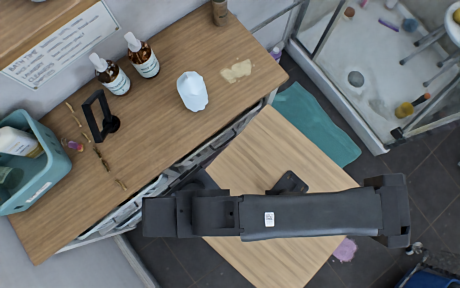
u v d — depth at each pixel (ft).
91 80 2.580
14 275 2.188
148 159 2.425
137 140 2.459
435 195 4.994
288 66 5.524
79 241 2.903
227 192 1.161
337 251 4.796
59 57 2.070
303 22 4.994
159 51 2.640
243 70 2.598
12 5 1.115
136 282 4.099
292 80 5.461
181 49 2.644
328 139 5.194
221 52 2.637
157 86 2.564
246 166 2.361
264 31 4.334
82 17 1.908
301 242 2.233
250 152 2.386
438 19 4.967
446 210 4.931
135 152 2.437
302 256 2.209
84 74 2.466
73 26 1.919
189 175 1.653
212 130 2.480
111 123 2.431
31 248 2.248
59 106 2.526
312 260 2.201
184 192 1.251
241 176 2.344
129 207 3.211
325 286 4.666
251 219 1.052
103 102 2.333
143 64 2.276
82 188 2.367
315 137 5.201
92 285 3.080
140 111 2.514
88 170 2.401
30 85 2.082
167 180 3.553
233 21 2.710
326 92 5.305
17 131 2.031
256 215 1.053
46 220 2.302
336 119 5.302
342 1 3.410
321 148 5.149
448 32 3.886
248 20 3.691
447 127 3.151
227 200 1.083
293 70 5.506
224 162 2.368
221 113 2.512
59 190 2.360
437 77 5.200
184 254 4.786
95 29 2.097
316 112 5.295
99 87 2.564
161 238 4.840
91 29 2.067
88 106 1.997
